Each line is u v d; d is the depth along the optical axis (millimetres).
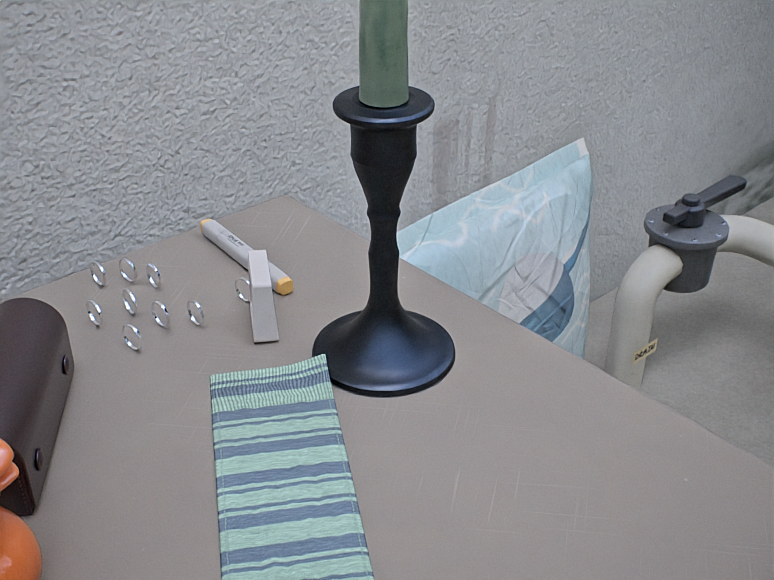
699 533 527
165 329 688
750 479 562
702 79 1433
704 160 1536
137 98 822
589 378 641
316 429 595
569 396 626
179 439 591
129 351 666
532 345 672
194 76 851
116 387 633
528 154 1221
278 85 916
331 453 577
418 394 627
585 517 537
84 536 525
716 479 562
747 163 1642
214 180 910
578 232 1008
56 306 713
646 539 524
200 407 616
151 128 843
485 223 929
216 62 860
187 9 820
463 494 552
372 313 637
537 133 1216
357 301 718
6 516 481
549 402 620
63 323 622
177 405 618
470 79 1093
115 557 513
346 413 611
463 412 612
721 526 531
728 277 1520
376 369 632
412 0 987
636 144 1382
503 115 1157
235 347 670
